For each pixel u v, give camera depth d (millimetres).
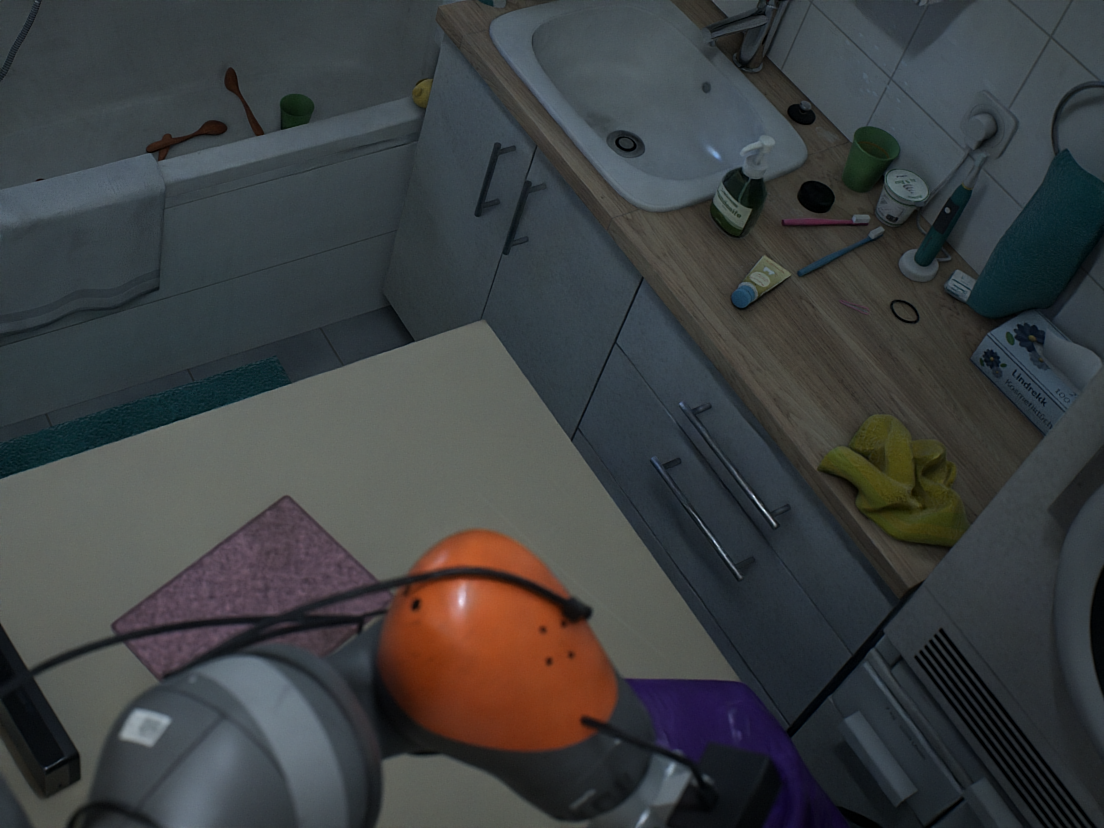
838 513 1833
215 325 2824
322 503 1696
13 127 3074
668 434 2180
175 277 2655
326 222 2758
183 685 772
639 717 906
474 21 2424
